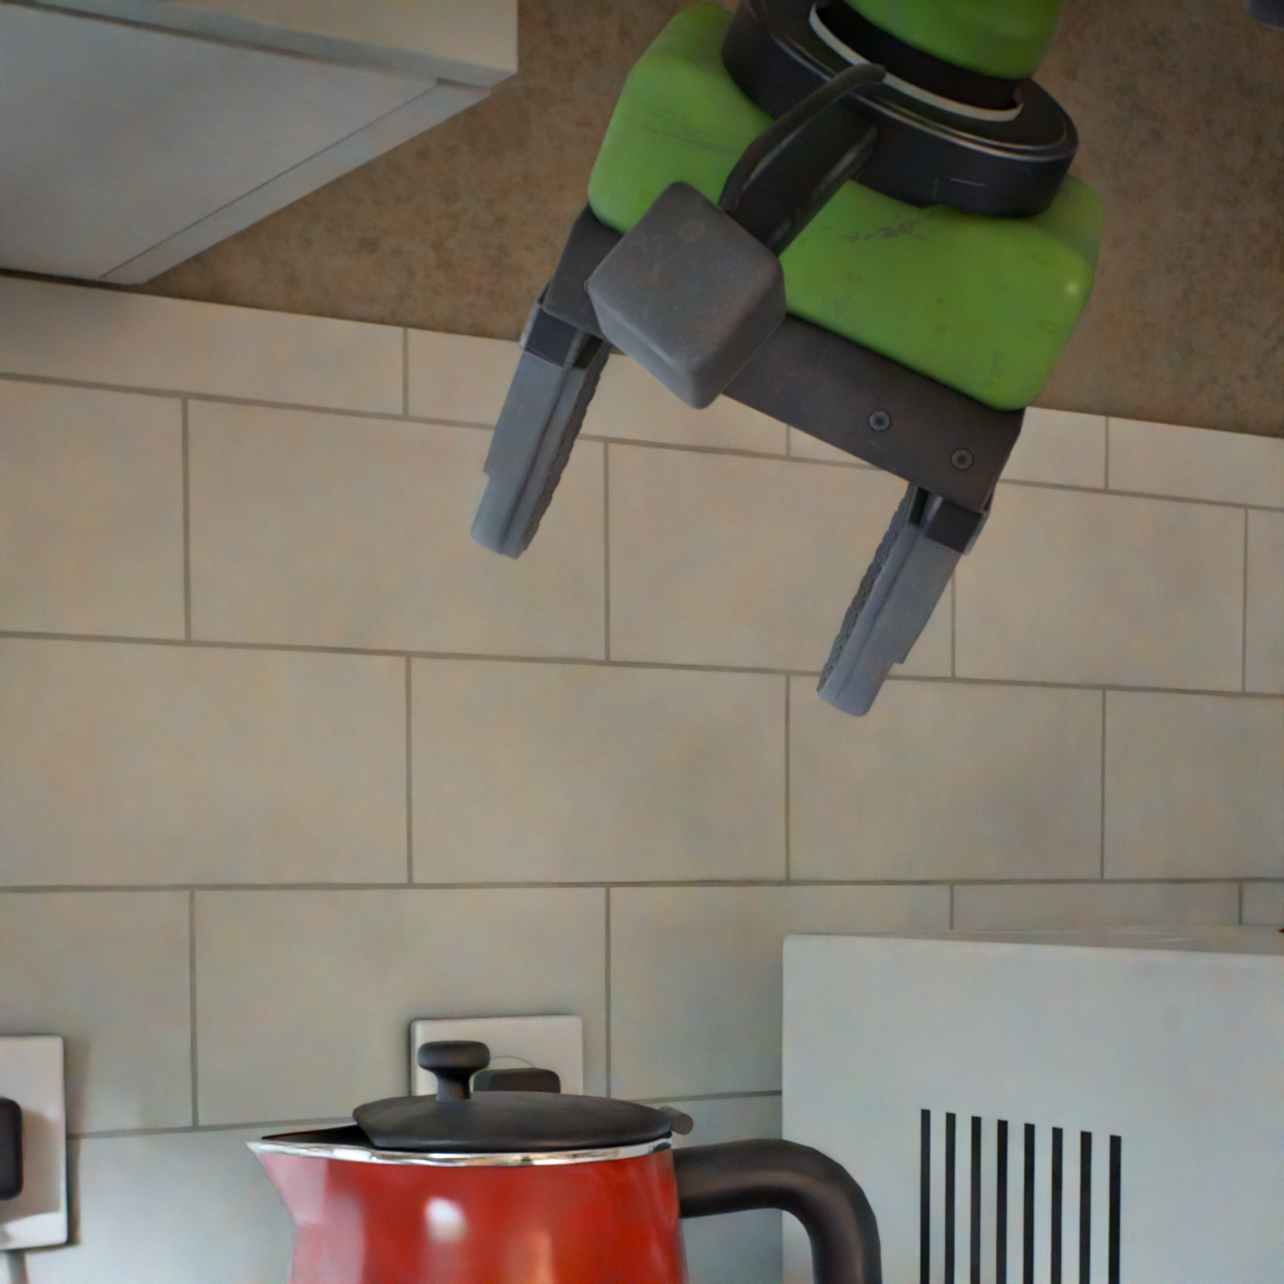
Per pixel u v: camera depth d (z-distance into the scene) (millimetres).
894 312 476
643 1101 1166
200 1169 1049
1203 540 1336
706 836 1176
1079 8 1276
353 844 1078
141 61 722
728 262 397
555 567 1123
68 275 997
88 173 841
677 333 397
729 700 1178
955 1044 987
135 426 1015
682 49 468
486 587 1105
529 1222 773
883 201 465
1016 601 1269
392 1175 778
